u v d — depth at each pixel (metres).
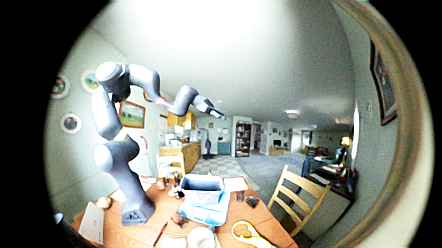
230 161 3.357
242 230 0.221
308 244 0.264
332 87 0.492
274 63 0.599
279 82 0.992
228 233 0.204
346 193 0.205
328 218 0.265
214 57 0.555
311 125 3.308
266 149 4.854
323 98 0.891
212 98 1.860
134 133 0.510
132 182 0.120
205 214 0.283
